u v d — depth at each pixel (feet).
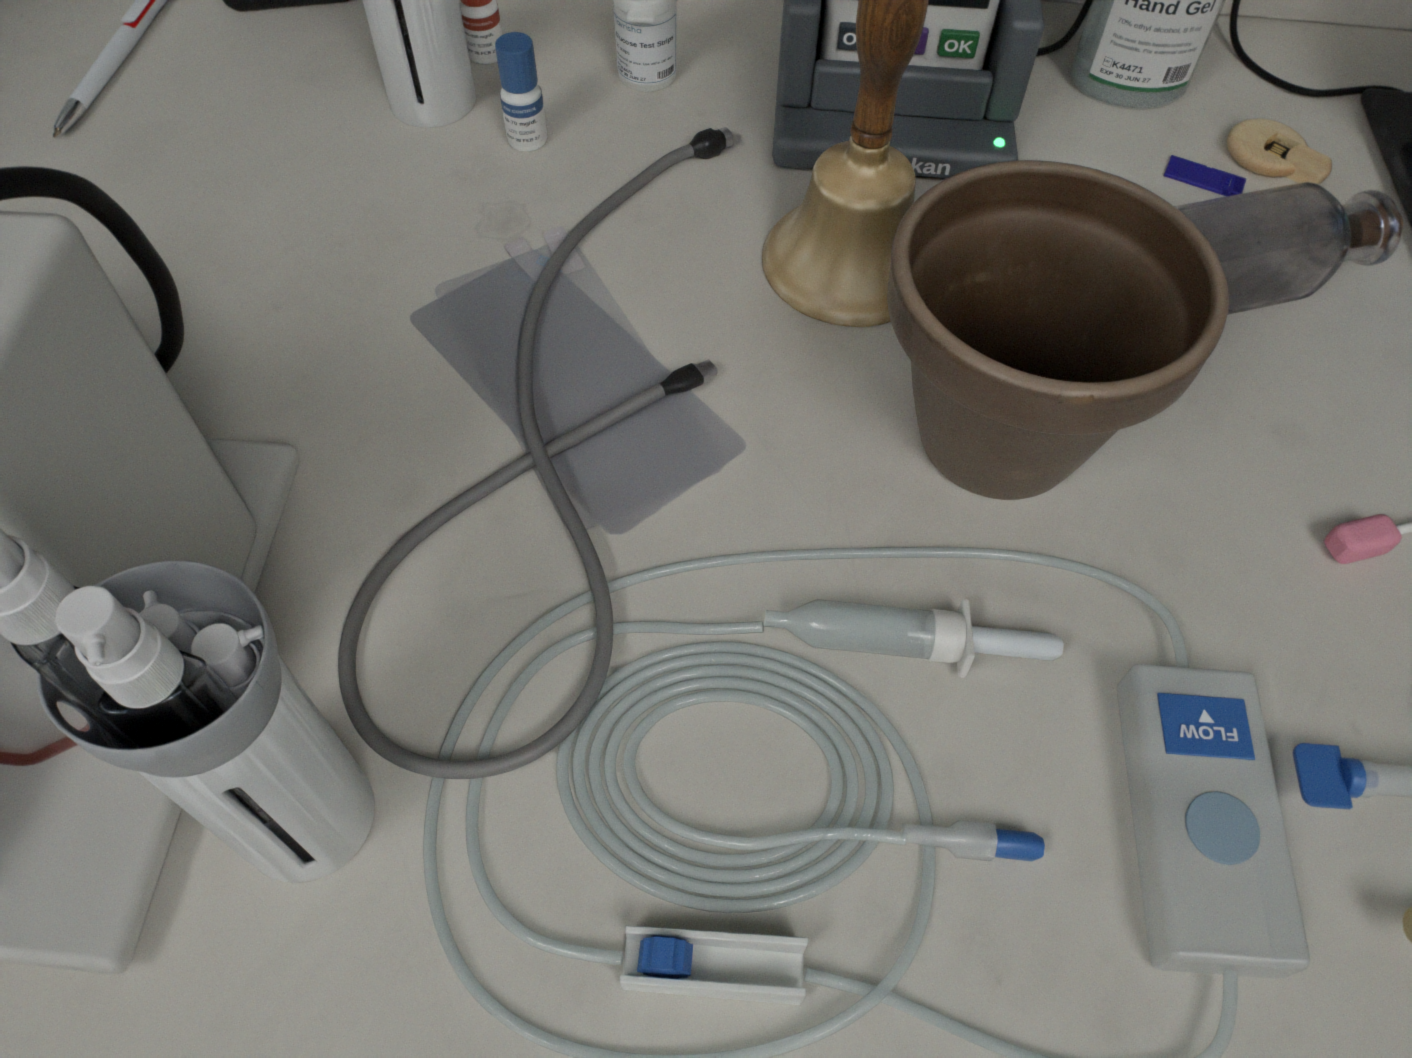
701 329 1.590
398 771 1.224
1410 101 1.854
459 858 1.173
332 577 1.358
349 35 1.967
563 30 1.982
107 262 1.649
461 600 1.343
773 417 1.504
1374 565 1.390
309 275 1.638
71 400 0.925
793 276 1.603
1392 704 1.285
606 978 1.109
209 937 1.123
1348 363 1.576
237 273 1.639
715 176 1.771
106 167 1.767
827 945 1.130
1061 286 1.401
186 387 1.518
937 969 1.118
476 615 1.332
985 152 1.716
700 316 1.603
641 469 1.453
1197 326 1.212
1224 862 1.112
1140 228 1.302
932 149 1.718
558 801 1.209
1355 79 1.949
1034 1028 1.089
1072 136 1.842
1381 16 2.013
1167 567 1.383
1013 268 1.397
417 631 1.319
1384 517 1.374
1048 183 1.317
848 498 1.433
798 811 1.207
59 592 0.731
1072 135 1.843
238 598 0.921
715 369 1.517
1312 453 1.486
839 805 1.211
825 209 1.517
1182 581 1.373
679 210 1.726
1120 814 1.209
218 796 0.922
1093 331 1.404
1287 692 1.292
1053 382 1.122
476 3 1.826
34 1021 1.075
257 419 1.489
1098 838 1.194
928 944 1.132
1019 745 1.252
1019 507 1.430
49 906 1.086
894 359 1.564
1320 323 1.618
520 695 1.276
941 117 1.751
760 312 1.610
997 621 1.338
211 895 1.146
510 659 1.301
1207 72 1.949
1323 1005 1.102
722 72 1.921
